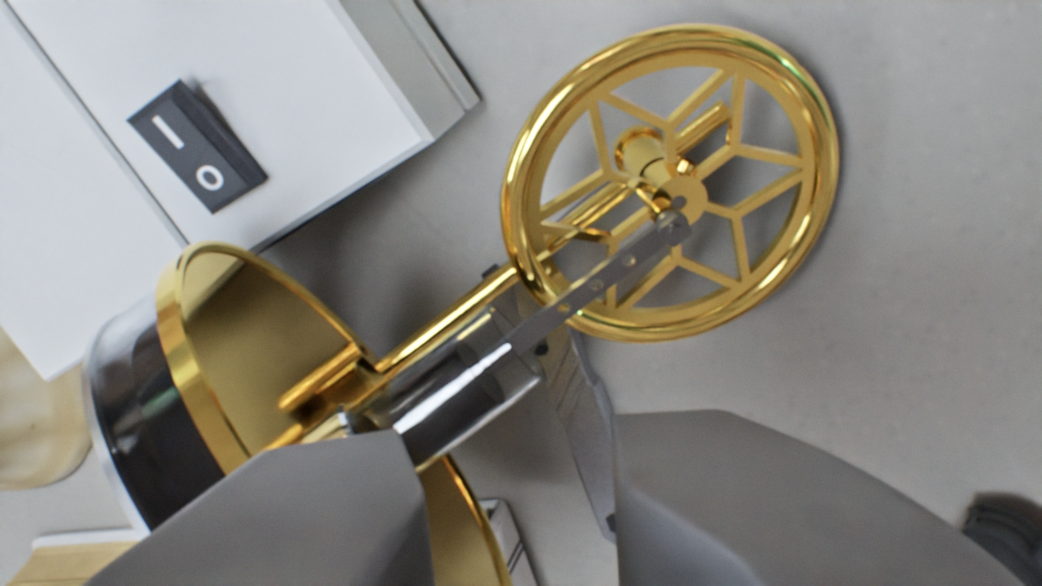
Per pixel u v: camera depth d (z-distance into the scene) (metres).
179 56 0.257
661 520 0.105
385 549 0.101
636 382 0.290
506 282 0.257
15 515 0.385
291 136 0.256
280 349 0.251
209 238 0.275
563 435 0.304
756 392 0.281
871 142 0.248
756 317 0.273
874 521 0.098
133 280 0.287
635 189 0.253
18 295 0.301
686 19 0.249
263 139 0.259
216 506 0.115
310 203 0.262
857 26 0.239
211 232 0.274
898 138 0.246
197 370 0.210
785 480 0.109
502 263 0.288
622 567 0.128
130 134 0.269
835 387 0.274
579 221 0.254
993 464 0.270
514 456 0.312
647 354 0.286
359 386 0.261
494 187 0.280
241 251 0.267
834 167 0.244
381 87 0.244
